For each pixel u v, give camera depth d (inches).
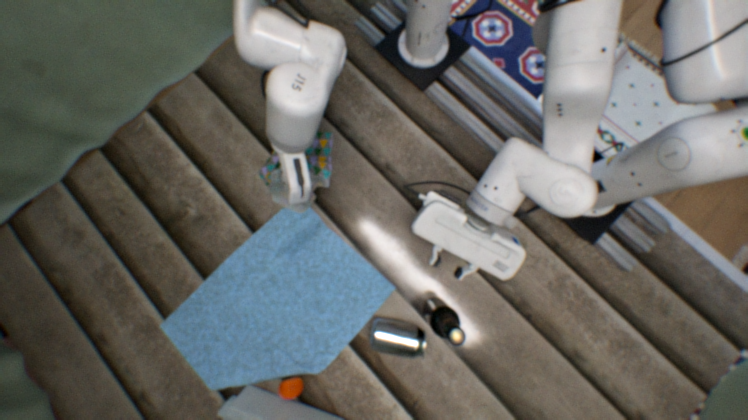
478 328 26.43
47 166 29.00
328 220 28.72
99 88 27.22
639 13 67.00
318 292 27.35
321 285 27.45
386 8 32.88
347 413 25.55
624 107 62.27
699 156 15.41
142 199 29.81
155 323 27.53
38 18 21.49
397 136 30.06
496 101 30.36
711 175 15.63
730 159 14.95
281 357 25.94
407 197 28.86
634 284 26.63
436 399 25.50
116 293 28.17
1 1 19.68
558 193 16.29
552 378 25.47
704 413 24.31
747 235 57.33
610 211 26.49
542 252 27.43
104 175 30.44
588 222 26.38
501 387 25.49
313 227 28.16
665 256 26.97
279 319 27.03
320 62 14.88
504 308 26.66
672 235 27.29
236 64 32.27
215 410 25.98
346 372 26.16
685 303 26.19
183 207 29.50
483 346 26.14
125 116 30.82
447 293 27.07
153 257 28.68
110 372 26.88
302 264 27.67
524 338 26.14
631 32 66.20
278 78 13.79
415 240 28.06
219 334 26.98
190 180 30.00
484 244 20.57
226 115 31.19
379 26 32.49
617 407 24.89
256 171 29.92
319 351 26.40
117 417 26.17
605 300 26.47
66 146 29.37
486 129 28.59
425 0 22.83
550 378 25.48
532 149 17.41
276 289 27.53
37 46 22.30
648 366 25.37
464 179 28.98
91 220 29.60
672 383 25.07
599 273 26.91
